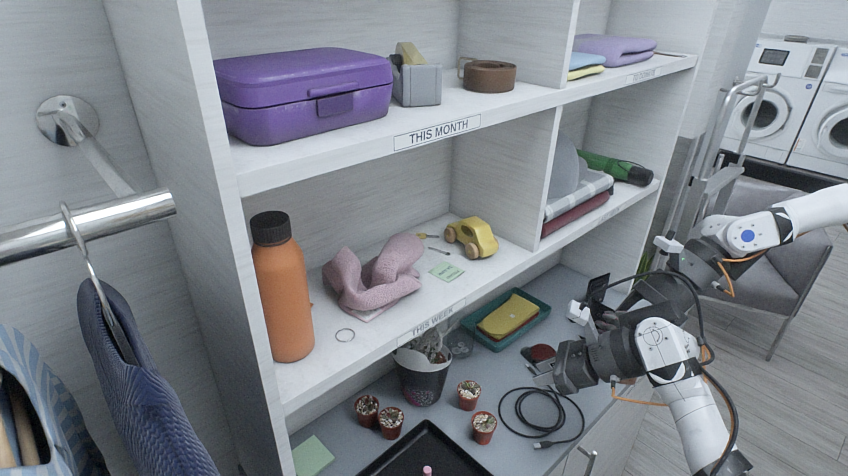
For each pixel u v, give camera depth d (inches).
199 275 24.43
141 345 18.34
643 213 52.05
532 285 58.67
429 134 23.22
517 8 30.37
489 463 37.53
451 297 31.41
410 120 23.53
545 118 31.55
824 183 166.43
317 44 27.58
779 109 171.47
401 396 43.25
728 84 68.30
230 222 17.63
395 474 36.44
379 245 37.11
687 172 64.78
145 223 13.68
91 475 21.90
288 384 24.71
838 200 32.63
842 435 81.40
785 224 32.33
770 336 103.24
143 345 18.66
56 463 14.12
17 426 16.39
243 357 23.09
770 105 188.85
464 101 27.02
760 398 88.19
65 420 20.72
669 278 35.70
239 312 20.63
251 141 19.67
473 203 39.55
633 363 31.00
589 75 34.15
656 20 44.65
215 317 24.97
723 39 54.45
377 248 36.71
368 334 28.14
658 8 44.19
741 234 32.97
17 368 15.81
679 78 44.84
